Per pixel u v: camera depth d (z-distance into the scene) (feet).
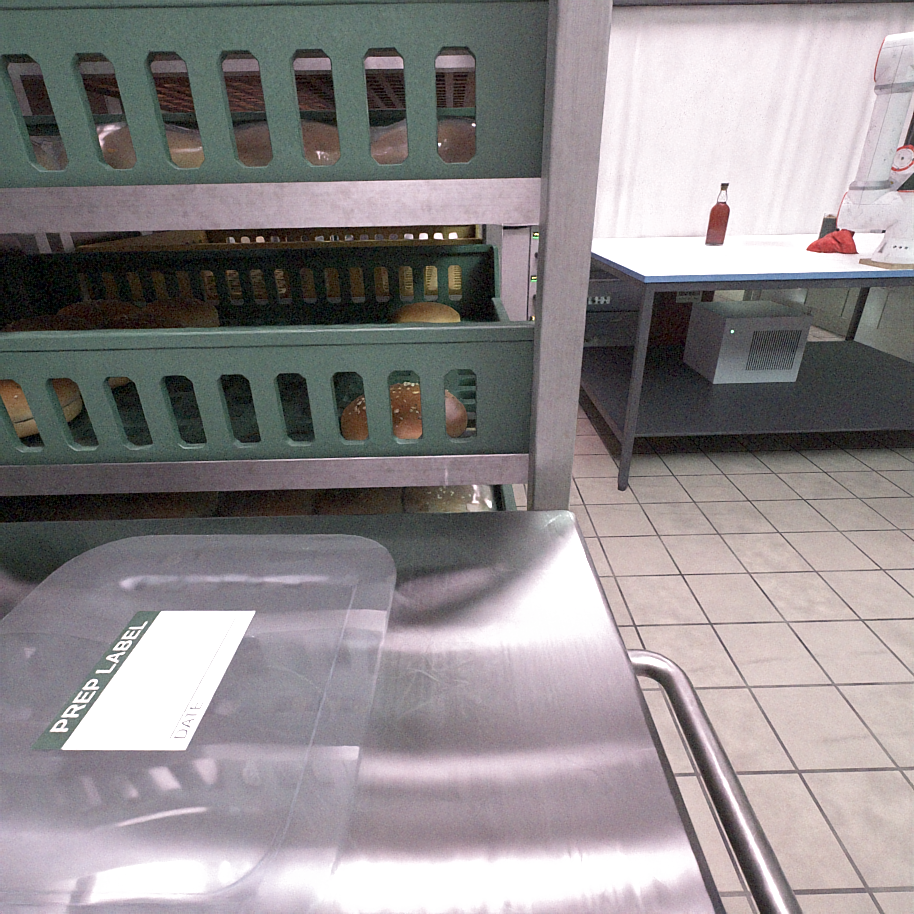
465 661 0.695
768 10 8.132
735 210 9.367
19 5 0.838
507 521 0.982
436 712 0.629
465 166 0.950
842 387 8.003
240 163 0.944
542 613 0.771
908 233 5.680
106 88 2.839
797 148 8.966
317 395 1.137
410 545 0.922
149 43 0.864
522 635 0.734
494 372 1.121
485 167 0.951
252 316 2.652
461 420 1.367
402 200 0.953
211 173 0.948
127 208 0.952
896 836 3.232
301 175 0.952
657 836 0.506
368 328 1.077
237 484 1.205
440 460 1.187
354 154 0.939
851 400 7.531
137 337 1.073
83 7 0.842
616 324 10.518
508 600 0.796
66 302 2.607
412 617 0.768
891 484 6.925
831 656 4.455
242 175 0.950
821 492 6.778
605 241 9.009
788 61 8.435
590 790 0.545
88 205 0.948
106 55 0.870
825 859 3.129
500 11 0.853
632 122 8.730
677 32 8.225
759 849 0.666
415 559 0.887
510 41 0.871
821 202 9.365
